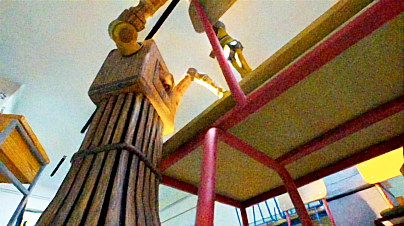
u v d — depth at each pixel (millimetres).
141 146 668
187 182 1037
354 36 234
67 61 3224
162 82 926
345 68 282
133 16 807
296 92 309
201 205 226
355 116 357
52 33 2895
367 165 1177
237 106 317
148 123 711
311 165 981
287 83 279
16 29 2828
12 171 1214
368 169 1159
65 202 468
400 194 2794
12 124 1083
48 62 3217
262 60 3410
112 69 810
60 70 3333
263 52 3303
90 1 2629
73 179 524
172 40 3076
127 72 755
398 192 2818
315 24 491
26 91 3599
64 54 3135
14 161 1157
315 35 503
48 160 1446
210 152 286
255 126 362
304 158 452
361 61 275
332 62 273
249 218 4378
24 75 3363
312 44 520
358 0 449
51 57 3159
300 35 513
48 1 2601
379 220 829
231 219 4716
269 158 418
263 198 1170
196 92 3833
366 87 309
